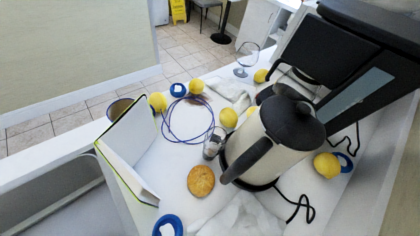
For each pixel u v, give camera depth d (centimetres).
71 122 139.3
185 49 237.7
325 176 41.0
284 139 22.9
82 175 44.1
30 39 102.2
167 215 31.0
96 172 47.4
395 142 41.8
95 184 48.7
